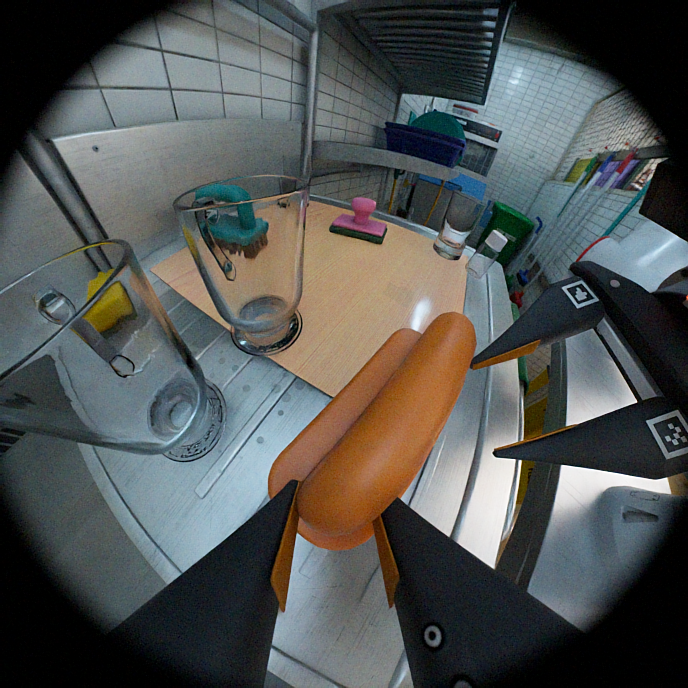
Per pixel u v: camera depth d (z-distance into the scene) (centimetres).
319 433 10.2
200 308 19.7
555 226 100.8
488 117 115.5
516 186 146.9
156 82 12.7
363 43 29.8
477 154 126.4
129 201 18.8
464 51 25.0
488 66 26.1
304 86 30.6
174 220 27.3
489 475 12.8
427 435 5.3
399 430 5.1
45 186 9.4
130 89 11.2
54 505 14.4
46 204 10.2
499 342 10.6
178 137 19.2
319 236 32.0
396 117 69.6
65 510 16.0
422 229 43.0
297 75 27.3
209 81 17.5
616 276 6.7
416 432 5.2
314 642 5.7
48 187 10.1
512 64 75.0
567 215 81.9
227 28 13.3
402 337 14.5
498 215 143.3
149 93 13.0
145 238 24.1
